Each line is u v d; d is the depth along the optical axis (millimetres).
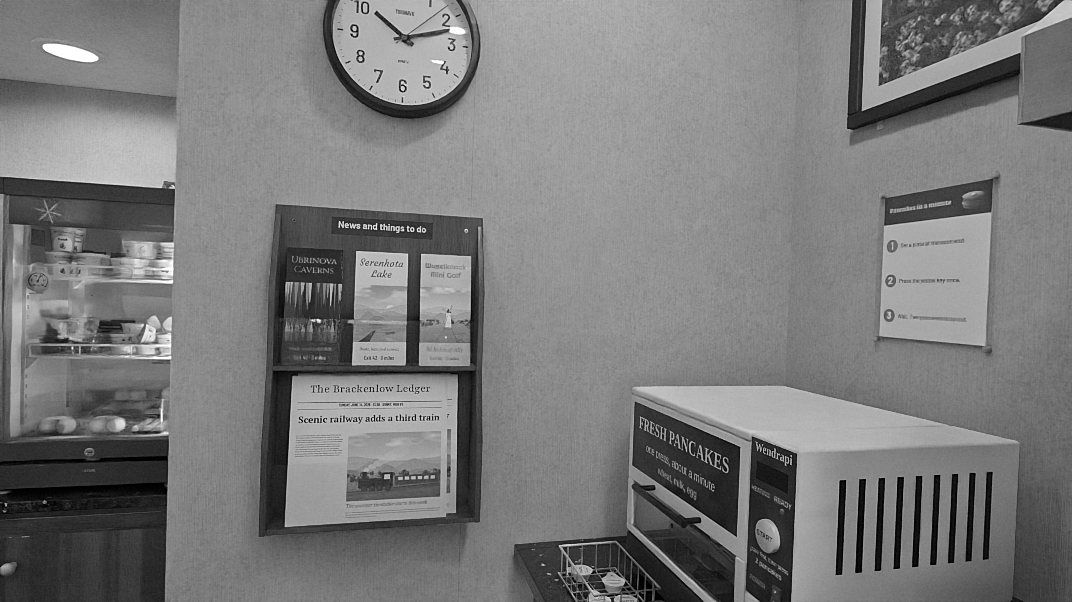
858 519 752
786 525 747
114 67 1835
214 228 1138
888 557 766
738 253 1432
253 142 1152
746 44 1423
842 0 1326
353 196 1202
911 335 1126
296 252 1160
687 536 1134
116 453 1534
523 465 1307
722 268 1421
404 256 1216
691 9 1384
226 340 1148
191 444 1137
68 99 2024
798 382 1427
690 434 979
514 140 1284
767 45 1438
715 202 1412
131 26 1536
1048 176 906
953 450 789
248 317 1157
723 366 1429
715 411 965
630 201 1356
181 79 1117
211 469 1147
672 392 1148
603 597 1039
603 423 1353
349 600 1219
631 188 1356
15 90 1985
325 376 1163
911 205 1135
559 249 1316
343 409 1162
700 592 936
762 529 781
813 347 1382
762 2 1432
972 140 1025
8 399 1492
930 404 1087
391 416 1183
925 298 1100
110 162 2061
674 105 1379
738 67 1419
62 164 2025
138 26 1534
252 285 1158
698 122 1396
